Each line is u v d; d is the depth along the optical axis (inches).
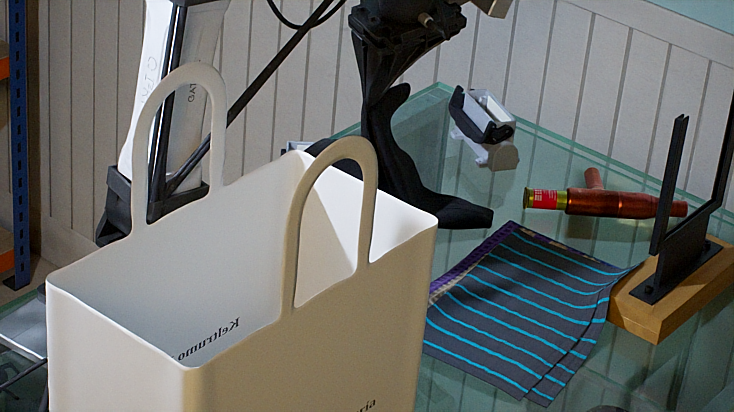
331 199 51.81
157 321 49.78
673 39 88.56
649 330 64.98
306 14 105.69
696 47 87.81
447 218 70.74
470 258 68.83
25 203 126.32
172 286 49.69
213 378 42.98
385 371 50.15
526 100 96.86
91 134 124.25
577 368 63.23
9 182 133.55
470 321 64.76
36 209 132.24
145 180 46.76
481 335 64.03
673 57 89.31
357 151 44.19
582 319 65.33
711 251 68.83
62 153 127.42
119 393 44.53
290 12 106.53
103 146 123.81
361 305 47.49
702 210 67.36
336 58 105.43
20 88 121.09
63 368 45.84
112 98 121.12
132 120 59.13
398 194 69.42
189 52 57.33
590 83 93.54
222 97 48.06
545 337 64.26
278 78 109.37
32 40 124.85
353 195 51.13
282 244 53.56
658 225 63.90
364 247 46.38
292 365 45.81
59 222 130.88
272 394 45.57
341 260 52.51
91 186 126.54
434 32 64.73
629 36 90.73
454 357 62.70
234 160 114.99
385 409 51.11
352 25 66.55
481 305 65.75
